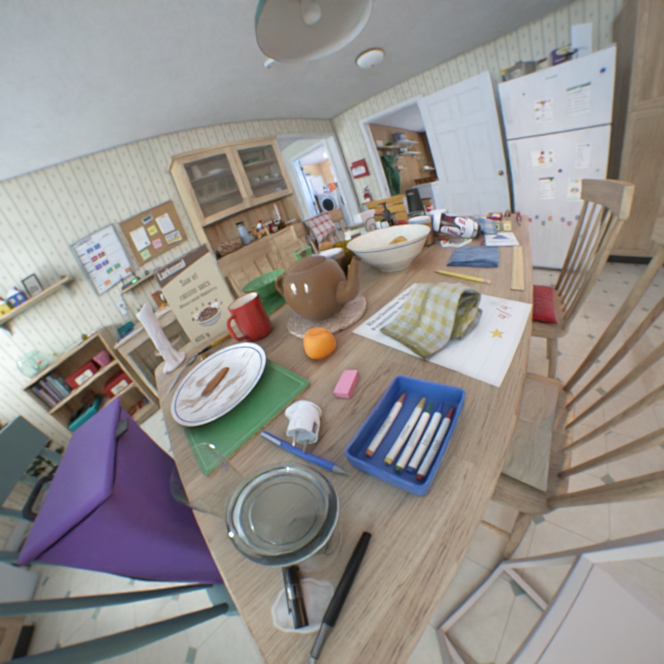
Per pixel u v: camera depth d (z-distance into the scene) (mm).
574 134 907
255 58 1041
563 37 822
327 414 295
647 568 223
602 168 895
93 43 466
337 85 1788
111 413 291
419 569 115
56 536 112
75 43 425
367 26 955
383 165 3666
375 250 557
